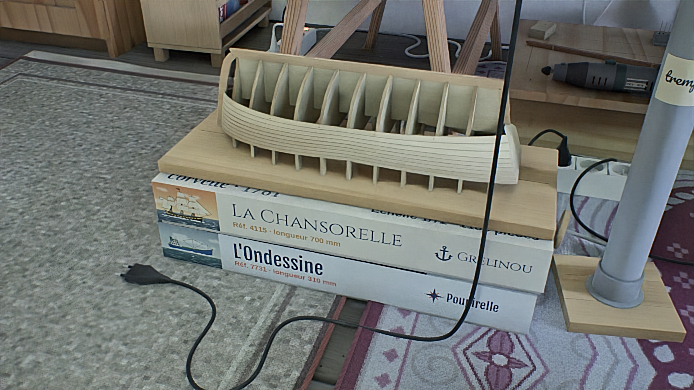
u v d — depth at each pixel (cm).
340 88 81.2
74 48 167.8
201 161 84.1
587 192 106.3
